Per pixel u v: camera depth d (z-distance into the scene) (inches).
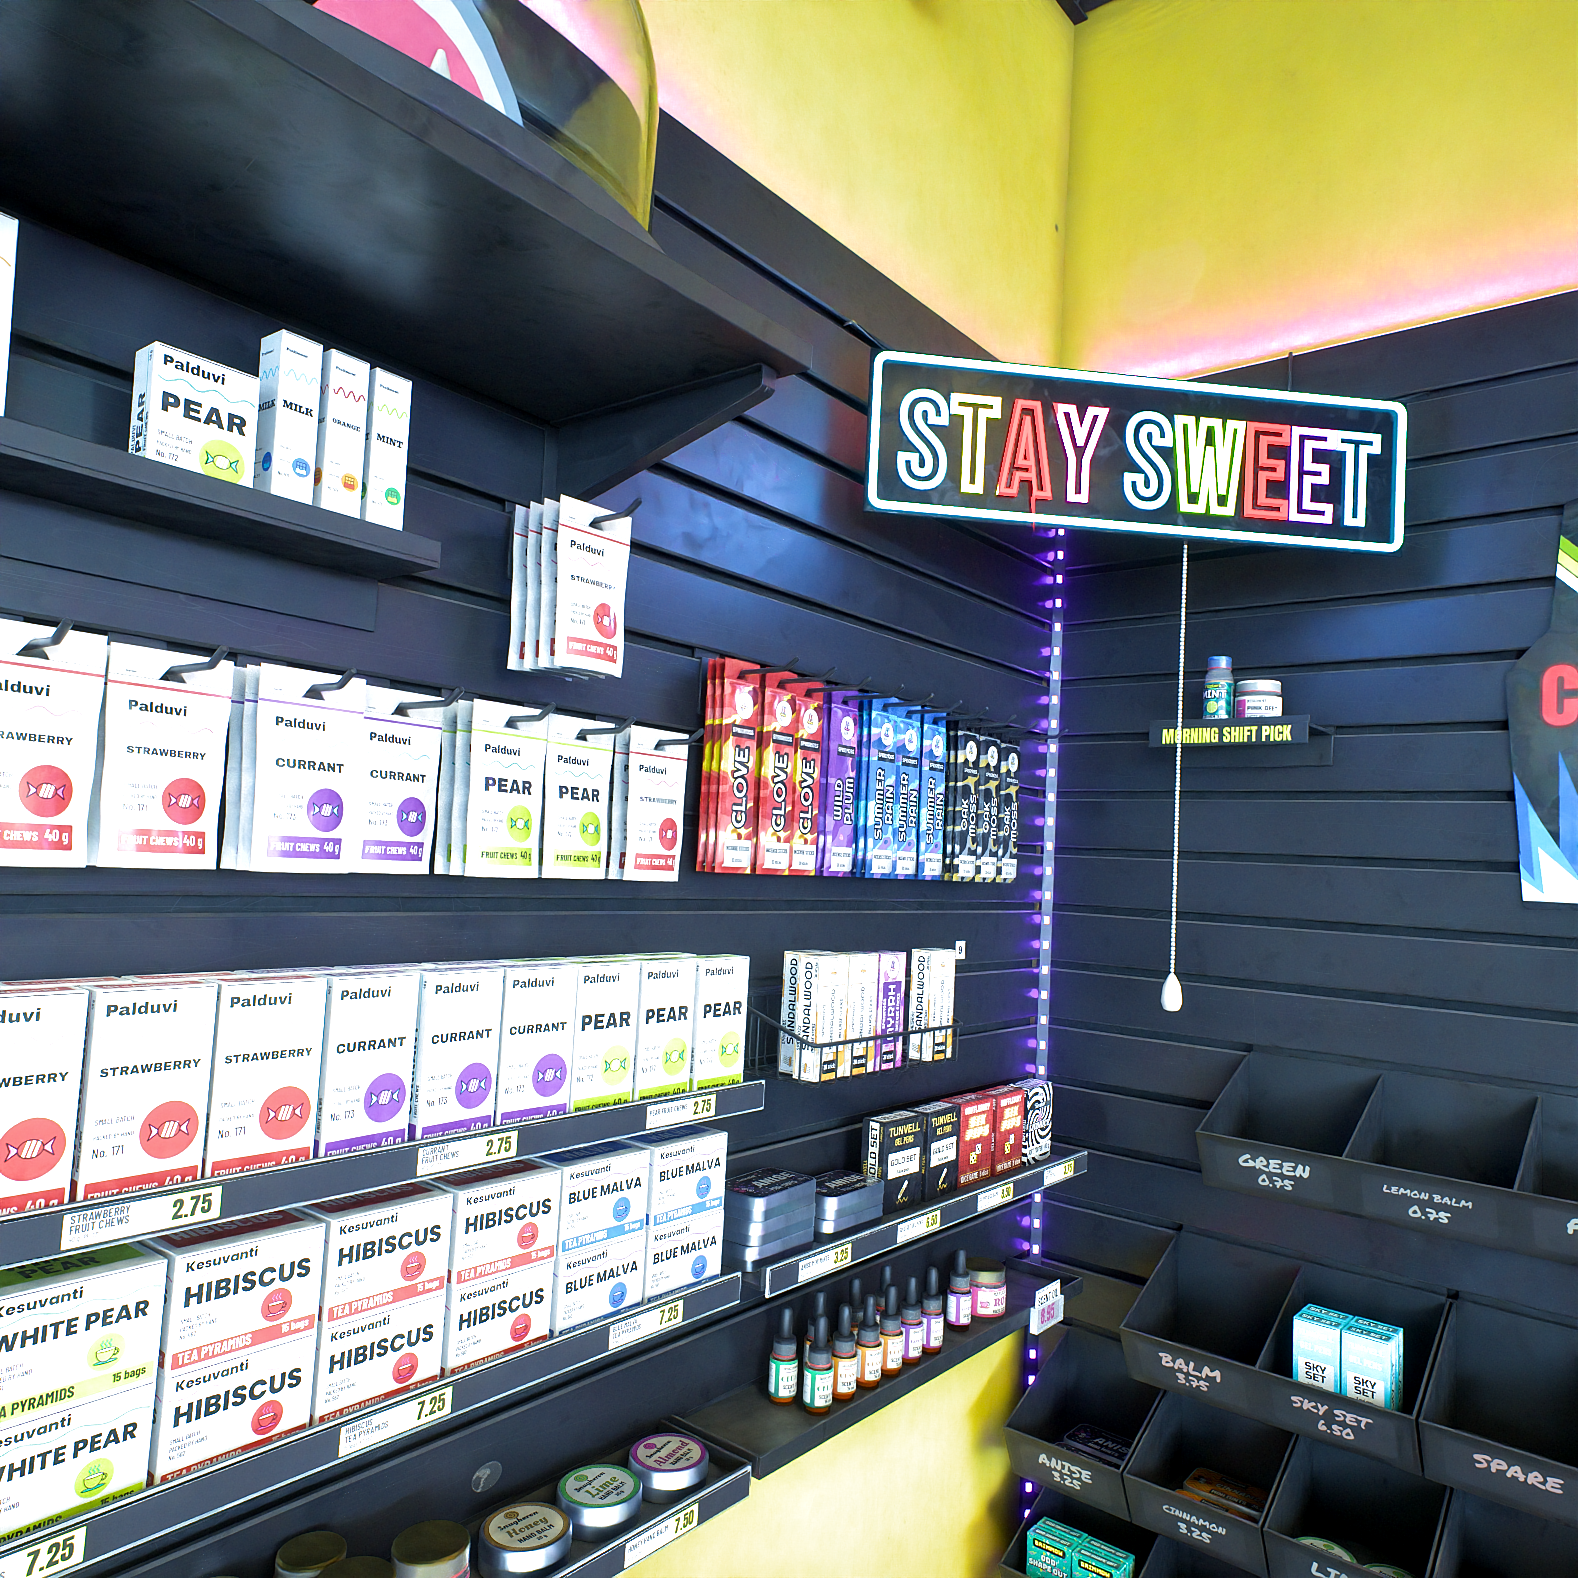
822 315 48.80
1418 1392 50.64
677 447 33.94
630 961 35.46
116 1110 24.15
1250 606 57.68
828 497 48.10
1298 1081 54.43
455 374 33.53
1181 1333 56.90
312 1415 27.77
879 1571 52.40
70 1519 23.20
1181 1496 50.00
